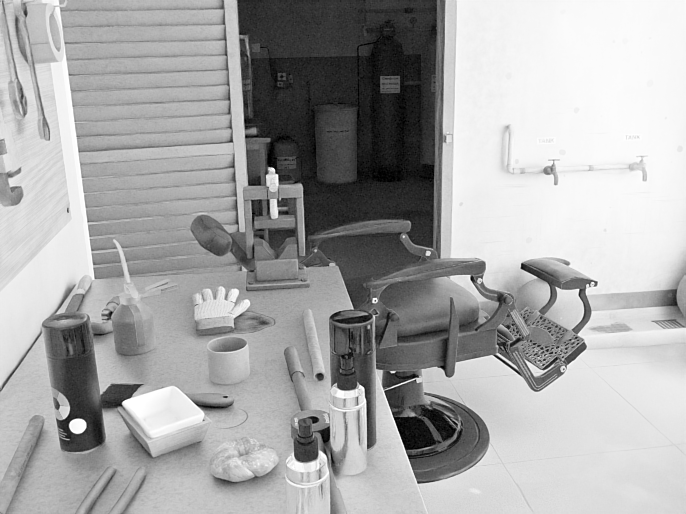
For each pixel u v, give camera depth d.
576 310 3.315
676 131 3.427
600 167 3.390
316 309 1.591
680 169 3.486
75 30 2.829
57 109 1.742
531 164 3.388
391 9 7.130
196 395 1.192
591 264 3.575
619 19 3.241
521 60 3.242
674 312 3.682
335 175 7.106
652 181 3.486
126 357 1.373
